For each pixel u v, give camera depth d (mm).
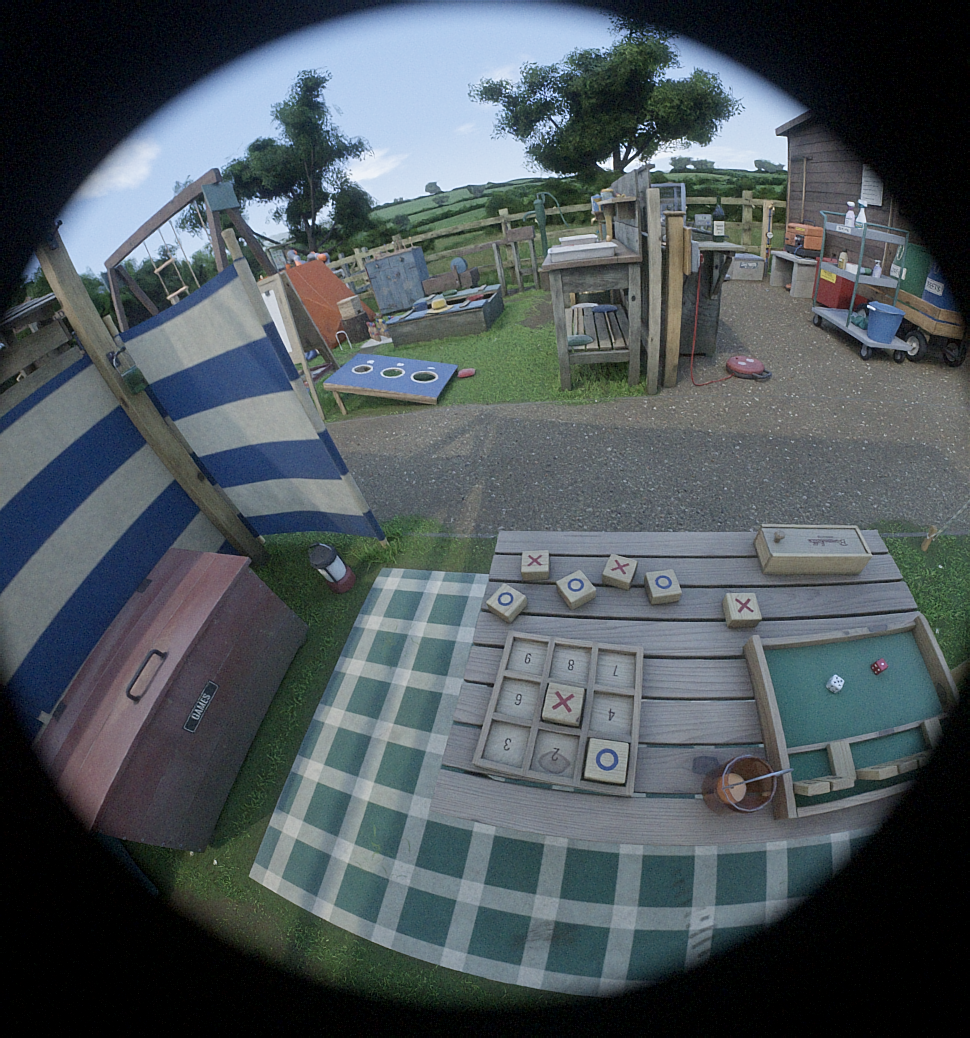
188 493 1221
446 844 669
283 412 1083
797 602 489
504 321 3671
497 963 450
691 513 1260
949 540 830
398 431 2208
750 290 3417
